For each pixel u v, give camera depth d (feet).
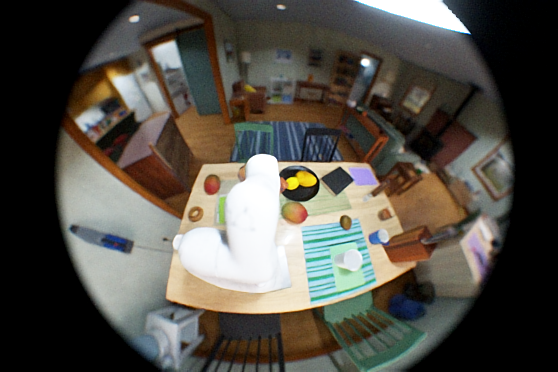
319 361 1.317
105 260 0.801
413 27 2.269
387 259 1.635
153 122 3.610
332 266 1.627
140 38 3.351
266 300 1.283
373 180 2.811
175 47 6.829
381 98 11.752
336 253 1.735
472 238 1.537
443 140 6.739
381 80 10.482
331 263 1.658
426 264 2.522
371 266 1.585
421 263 2.731
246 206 0.416
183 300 1.066
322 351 1.631
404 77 9.483
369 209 2.313
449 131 6.024
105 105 4.824
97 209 0.889
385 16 2.576
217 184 2.203
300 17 5.438
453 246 1.778
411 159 4.761
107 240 0.865
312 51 8.781
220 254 0.436
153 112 10.891
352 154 7.353
